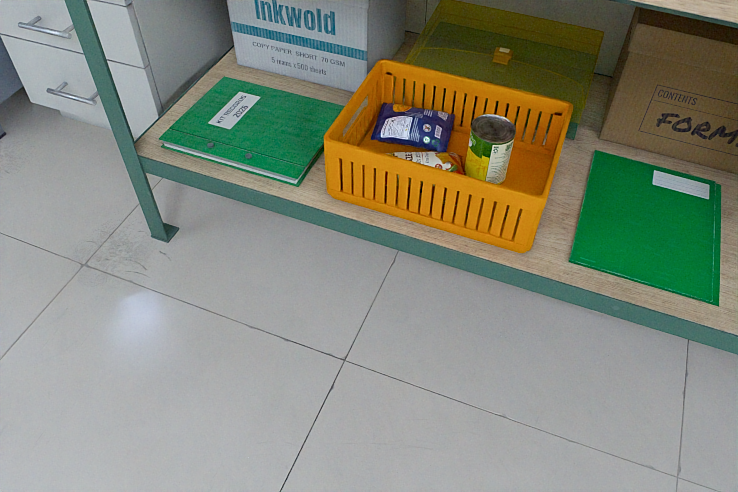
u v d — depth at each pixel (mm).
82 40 960
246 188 1080
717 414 1058
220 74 1314
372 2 1122
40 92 1446
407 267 1274
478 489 973
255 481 978
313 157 1109
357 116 1103
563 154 1150
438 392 1086
